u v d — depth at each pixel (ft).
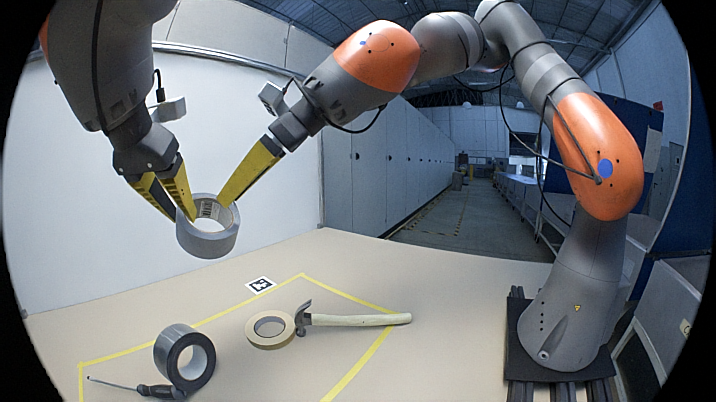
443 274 2.239
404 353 1.171
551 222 5.890
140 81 0.294
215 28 2.264
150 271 1.534
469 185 32.696
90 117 0.182
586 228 0.731
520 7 0.750
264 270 2.350
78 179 0.704
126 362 0.453
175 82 1.630
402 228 11.118
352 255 2.888
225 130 2.387
